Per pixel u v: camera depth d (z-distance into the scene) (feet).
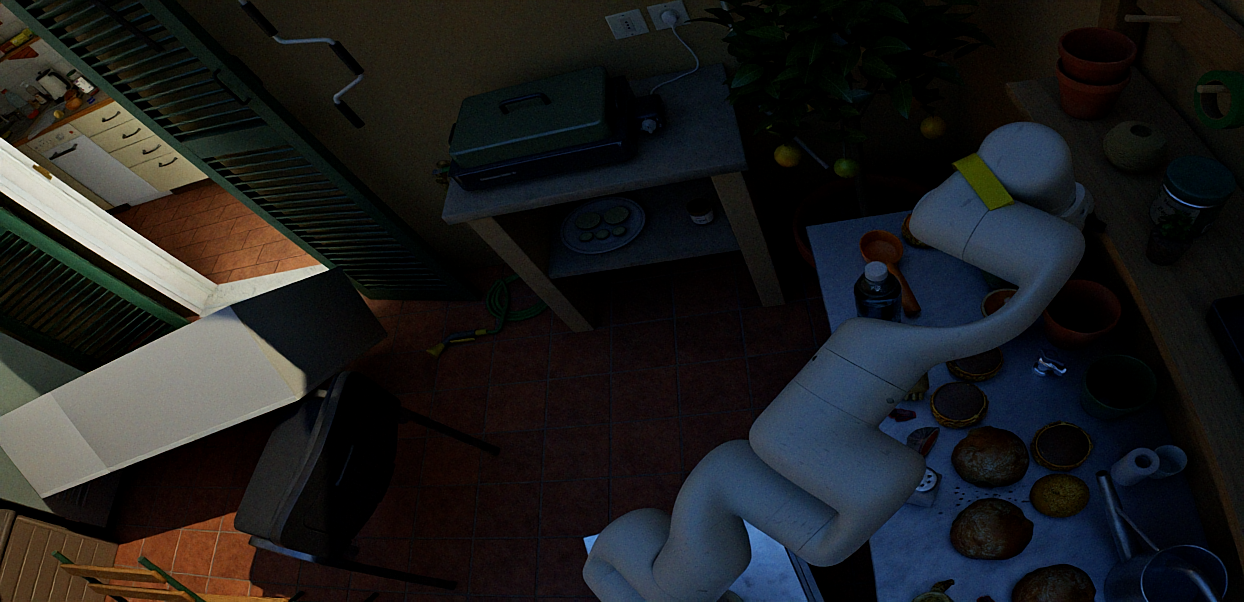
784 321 6.768
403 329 8.337
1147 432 2.644
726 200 5.390
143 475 8.144
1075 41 2.345
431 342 8.055
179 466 8.042
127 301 9.601
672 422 6.442
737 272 7.335
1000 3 4.023
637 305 7.470
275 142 5.792
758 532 3.450
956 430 2.991
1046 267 1.567
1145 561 2.027
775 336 6.692
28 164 7.427
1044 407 2.905
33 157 11.398
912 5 3.914
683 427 6.373
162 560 7.134
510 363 7.495
